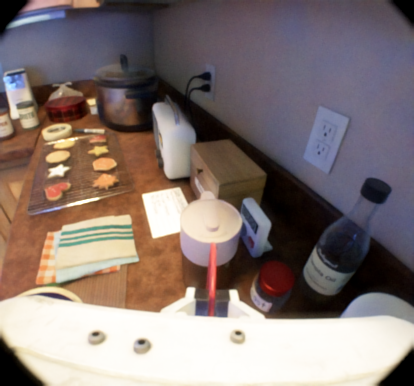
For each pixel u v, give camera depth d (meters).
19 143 0.780
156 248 0.445
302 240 0.483
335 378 0.064
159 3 0.921
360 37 0.308
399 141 0.298
